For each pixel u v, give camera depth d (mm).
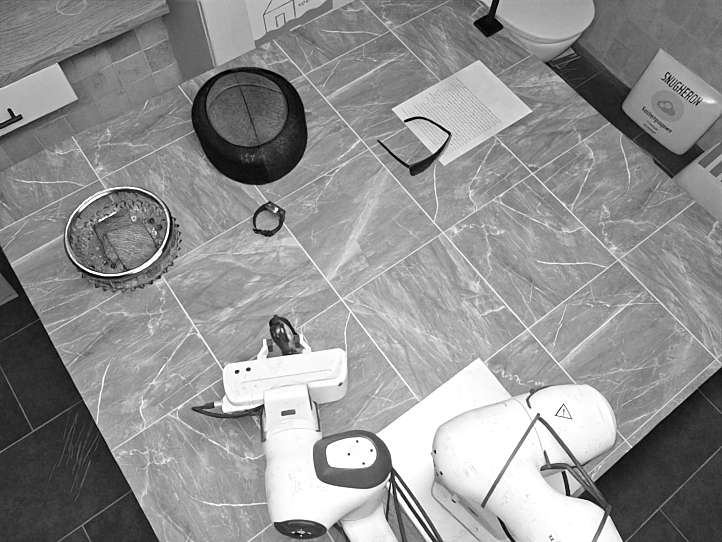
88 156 1369
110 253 1237
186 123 1422
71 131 1931
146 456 1091
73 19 1327
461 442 740
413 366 1189
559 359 1209
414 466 1089
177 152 1385
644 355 1222
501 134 1452
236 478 1082
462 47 1572
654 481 1801
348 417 1139
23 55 1275
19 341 1896
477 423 754
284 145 1285
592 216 1362
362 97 1482
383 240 1309
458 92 1504
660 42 2263
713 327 1256
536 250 1317
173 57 1960
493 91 1510
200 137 1288
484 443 735
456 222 1338
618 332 1241
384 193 1363
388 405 1153
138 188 1242
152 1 1362
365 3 1626
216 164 1331
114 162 1365
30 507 1690
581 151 1441
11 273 1996
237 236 1297
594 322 1248
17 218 1291
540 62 1562
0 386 1832
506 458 721
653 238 1344
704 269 1316
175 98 1454
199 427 1118
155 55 1908
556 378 1192
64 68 1739
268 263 1272
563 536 671
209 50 1582
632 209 1375
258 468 1091
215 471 1086
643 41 2321
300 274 1265
